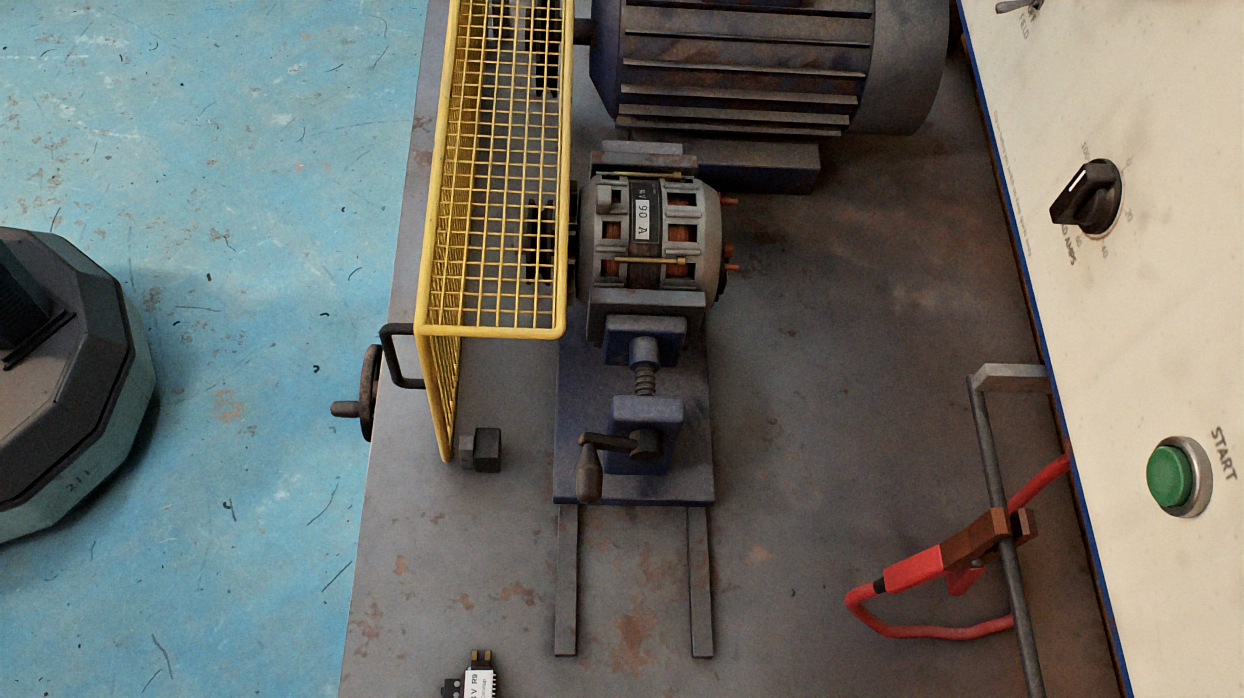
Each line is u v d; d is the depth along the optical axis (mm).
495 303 1010
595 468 759
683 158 903
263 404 1858
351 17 2365
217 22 2326
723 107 997
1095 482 584
